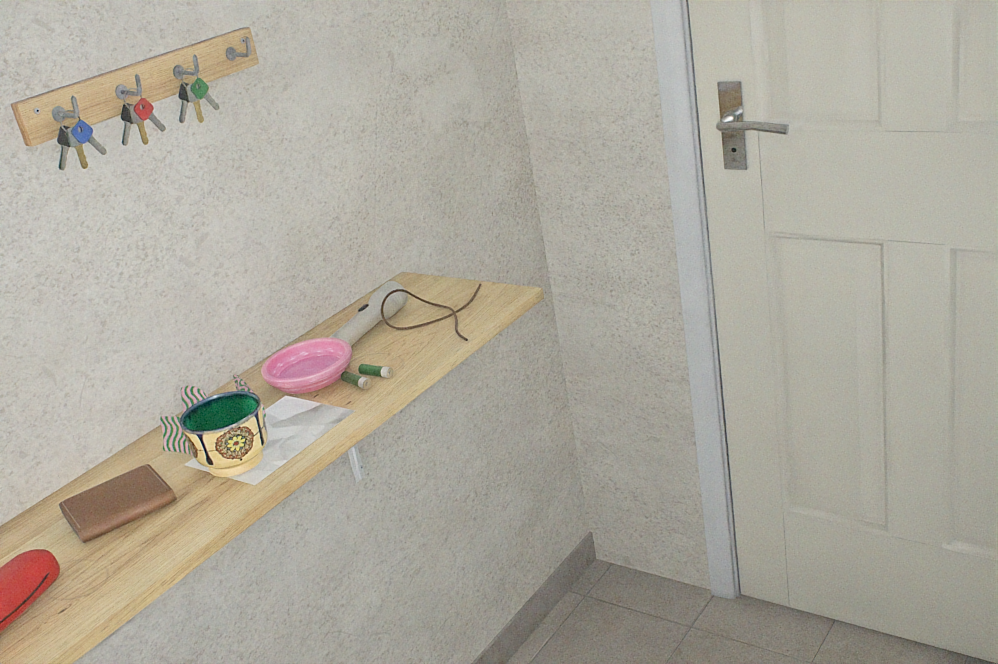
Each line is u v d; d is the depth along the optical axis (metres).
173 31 1.399
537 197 2.117
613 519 2.393
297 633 1.723
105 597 1.122
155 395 1.445
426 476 1.943
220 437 1.262
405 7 1.748
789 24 1.698
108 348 1.378
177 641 1.527
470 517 2.069
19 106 1.227
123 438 1.413
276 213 1.579
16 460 1.294
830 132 1.734
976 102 1.598
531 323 2.158
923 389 1.842
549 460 2.276
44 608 1.122
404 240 1.816
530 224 2.112
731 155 1.843
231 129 1.494
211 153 1.471
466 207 1.941
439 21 1.820
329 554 1.761
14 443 1.289
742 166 1.840
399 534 1.901
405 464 1.890
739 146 1.827
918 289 1.768
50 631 1.086
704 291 1.985
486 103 1.952
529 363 2.169
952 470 1.890
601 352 2.200
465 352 1.521
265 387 1.505
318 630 1.761
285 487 1.269
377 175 1.743
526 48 1.981
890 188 1.720
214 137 1.472
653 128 1.907
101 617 1.093
